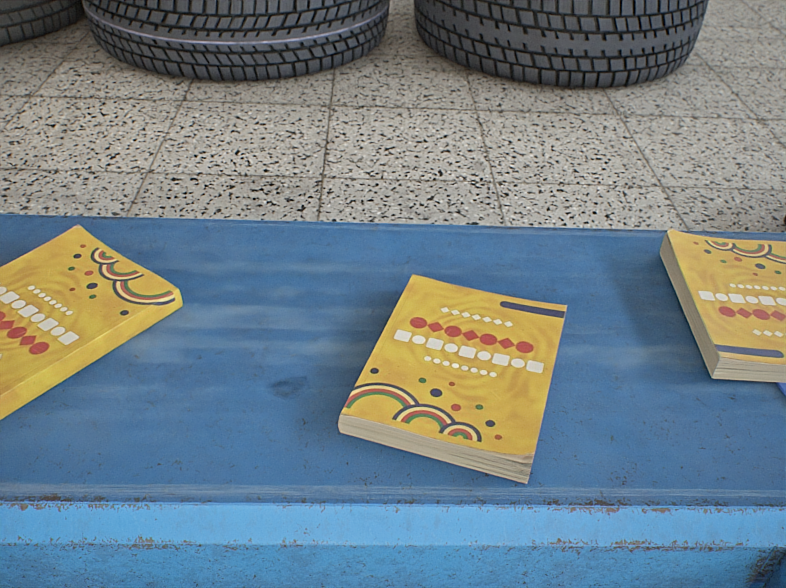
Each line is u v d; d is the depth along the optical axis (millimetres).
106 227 906
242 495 608
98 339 713
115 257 814
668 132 1502
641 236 943
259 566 617
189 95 1540
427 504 609
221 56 1539
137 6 1520
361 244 901
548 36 1559
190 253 871
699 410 707
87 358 709
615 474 642
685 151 1438
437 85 1639
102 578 623
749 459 662
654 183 1332
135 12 1520
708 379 741
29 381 666
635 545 613
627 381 734
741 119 1568
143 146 1357
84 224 909
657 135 1488
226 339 756
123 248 873
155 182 1258
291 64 1597
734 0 2255
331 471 631
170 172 1287
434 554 613
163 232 903
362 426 650
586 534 612
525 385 684
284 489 615
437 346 724
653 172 1364
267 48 1545
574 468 645
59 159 1305
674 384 733
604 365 751
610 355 763
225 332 765
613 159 1398
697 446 671
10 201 1191
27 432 650
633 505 618
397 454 649
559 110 1563
